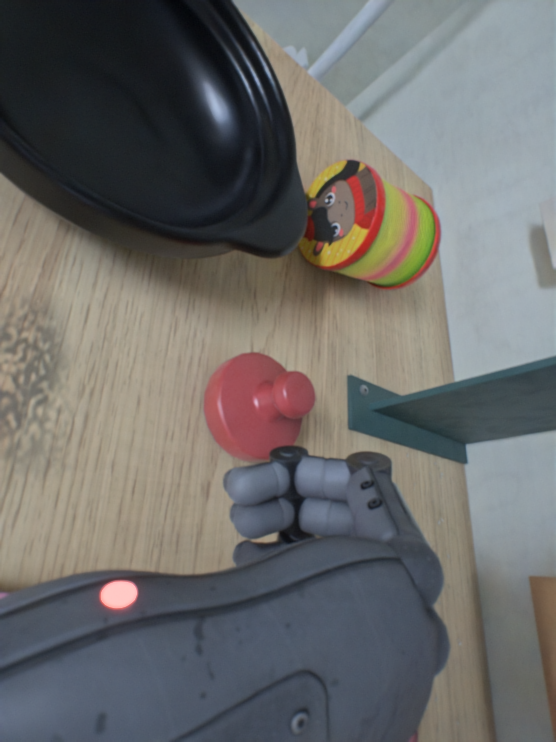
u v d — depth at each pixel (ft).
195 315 0.921
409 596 0.263
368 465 0.407
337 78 2.481
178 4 0.916
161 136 0.952
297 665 0.216
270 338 1.046
